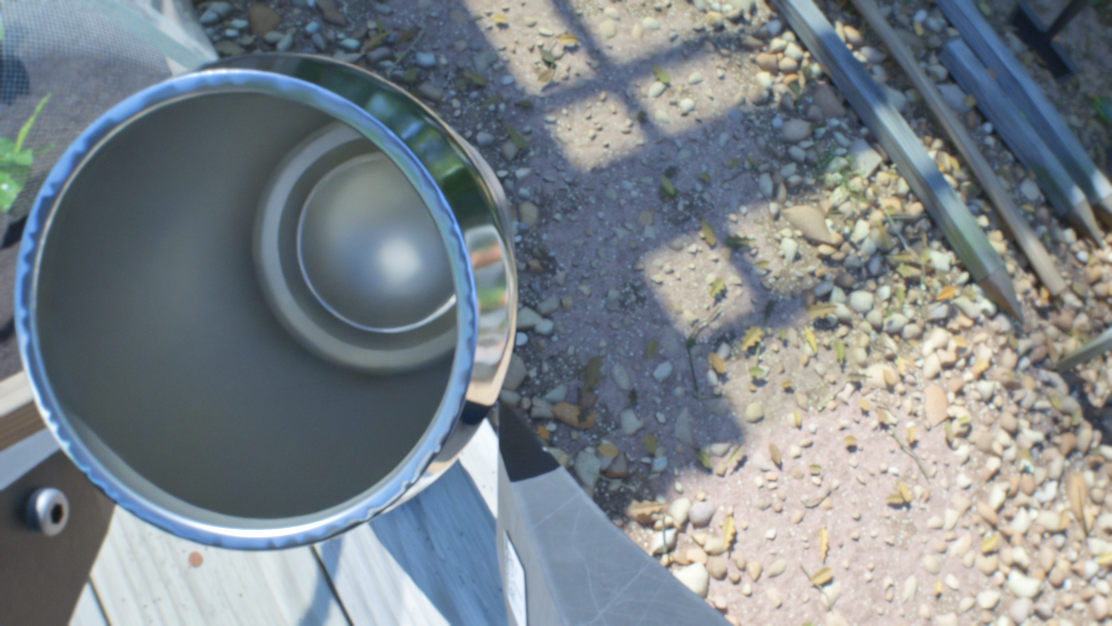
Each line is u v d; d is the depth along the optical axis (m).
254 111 0.146
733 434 1.293
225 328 0.171
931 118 1.613
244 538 0.096
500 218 0.107
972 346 1.441
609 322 1.325
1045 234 1.529
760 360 1.344
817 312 1.377
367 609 0.425
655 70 1.499
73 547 0.105
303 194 0.206
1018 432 1.397
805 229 1.446
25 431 0.487
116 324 0.125
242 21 1.417
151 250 0.139
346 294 0.205
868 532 1.272
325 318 0.212
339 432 0.160
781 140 1.521
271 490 0.127
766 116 1.535
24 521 0.094
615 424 1.275
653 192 1.421
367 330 0.215
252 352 0.177
